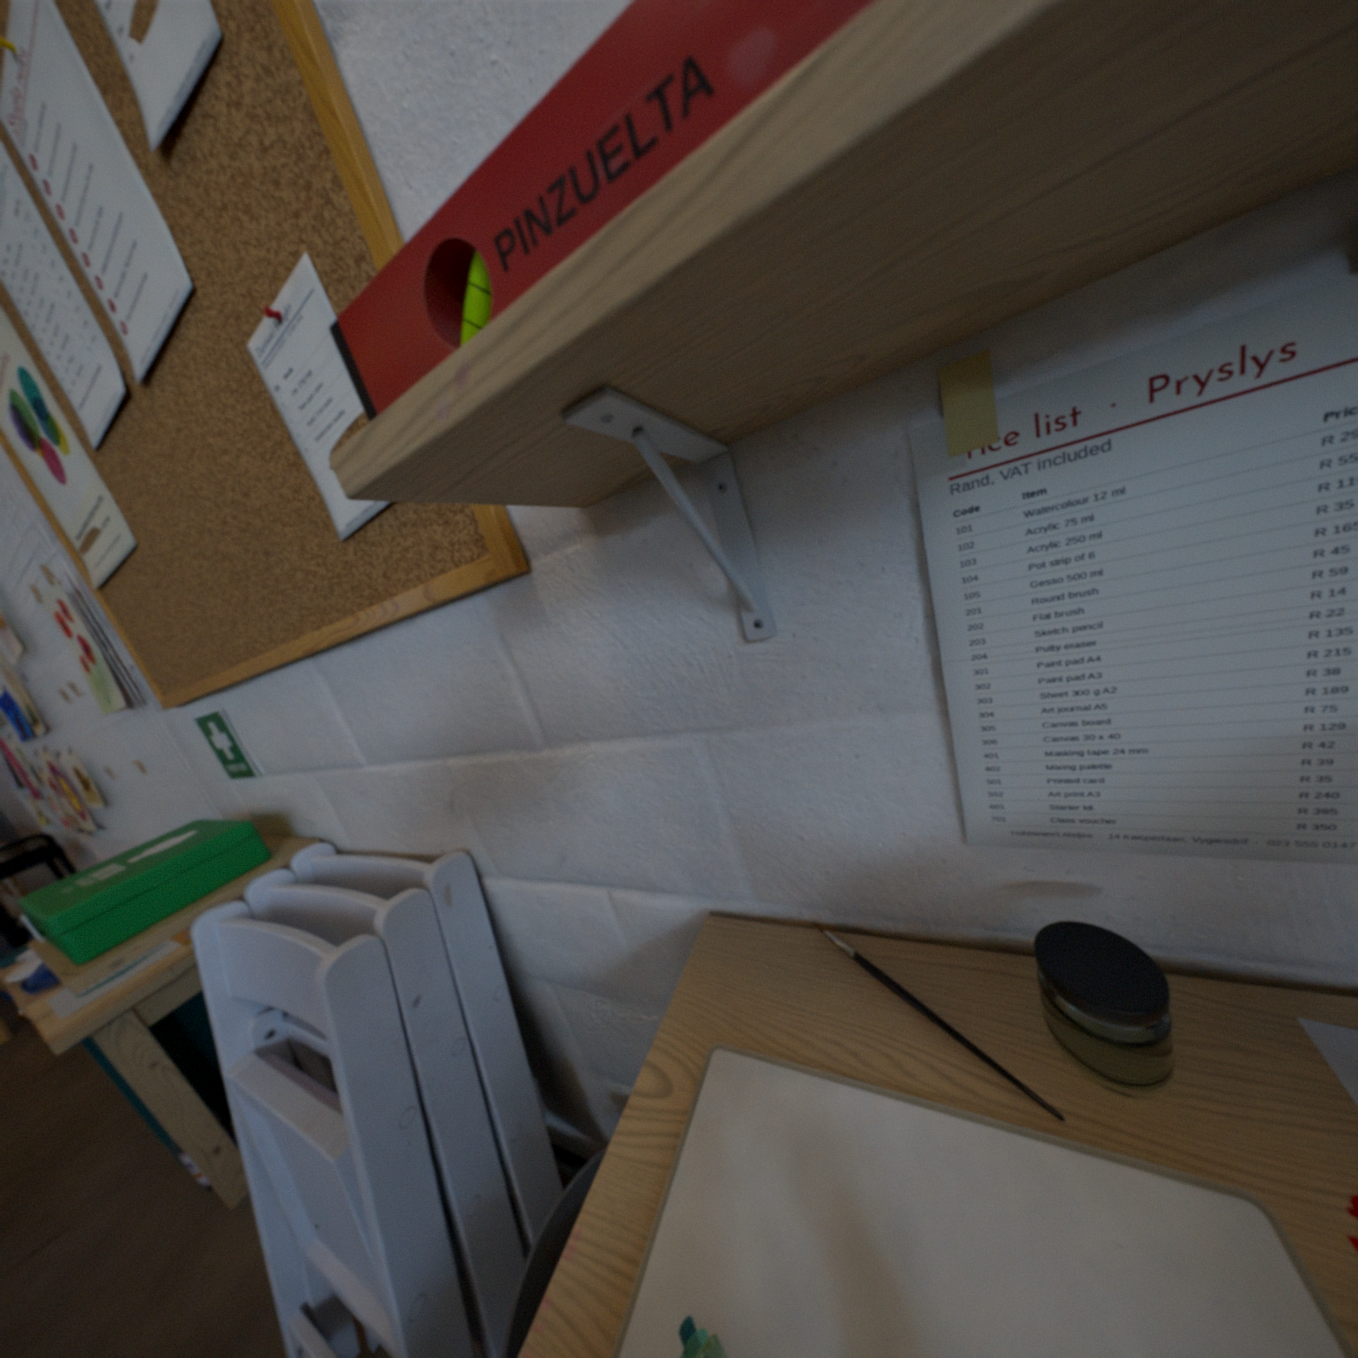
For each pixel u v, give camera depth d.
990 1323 0.174
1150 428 0.205
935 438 0.238
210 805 1.027
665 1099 0.286
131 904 0.629
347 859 0.713
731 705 0.354
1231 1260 0.172
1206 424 0.197
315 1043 0.621
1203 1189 0.190
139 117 0.386
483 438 0.168
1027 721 0.266
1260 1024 0.237
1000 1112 0.234
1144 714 0.242
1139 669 0.236
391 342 0.169
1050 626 0.246
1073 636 0.243
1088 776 0.263
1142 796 0.255
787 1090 0.268
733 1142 0.251
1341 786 0.218
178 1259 0.929
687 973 0.371
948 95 0.083
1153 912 0.277
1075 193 0.126
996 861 0.307
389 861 0.660
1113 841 0.269
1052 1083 0.239
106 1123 1.322
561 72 0.259
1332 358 0.178
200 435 0.511
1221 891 0.258
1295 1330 0.155
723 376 0.177
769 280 0.123
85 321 0.530
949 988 0.300
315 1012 0.534
